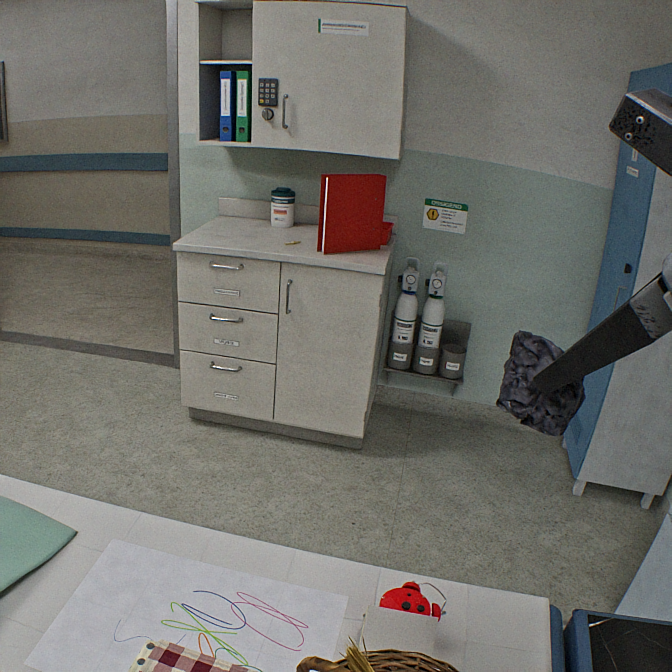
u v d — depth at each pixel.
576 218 2.296
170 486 2.517
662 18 1.740
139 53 4.266
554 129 2.134
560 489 2.467
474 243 2.541
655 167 1.636
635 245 1.842
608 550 2.110
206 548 1.032
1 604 0.911
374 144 2.183
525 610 0.885
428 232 2.594
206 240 2.463
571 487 2.476
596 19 1.817
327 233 2.251
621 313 0.262
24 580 0.959
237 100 2.294
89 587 0.951
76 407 3.066
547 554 2.121
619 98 1.940
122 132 4.680
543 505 2.377
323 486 2.518
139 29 4.152
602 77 1.925
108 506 1.124
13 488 1.165
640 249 1.808
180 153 2.792
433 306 2.608
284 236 2.534
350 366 2.468
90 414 3.008
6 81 4.720
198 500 2.440
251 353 2.595
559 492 2.449
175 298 3.211
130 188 4.927
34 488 1.166
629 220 1.909
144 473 2.593
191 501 2.434
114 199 5.027
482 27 2.015
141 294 4.496
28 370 3.428
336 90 2.117
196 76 2.280
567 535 2.206
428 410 3.037
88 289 4.614
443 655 0.826
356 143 2.205
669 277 0.221
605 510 2.325
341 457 2.697
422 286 2.735
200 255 2.440
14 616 0.891
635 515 2.282
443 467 2.626
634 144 0.224
